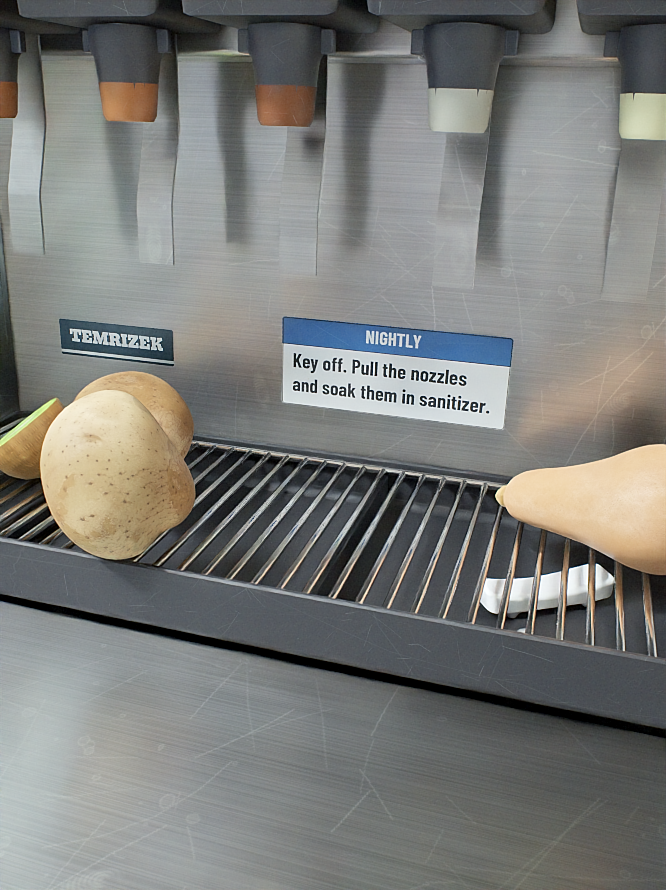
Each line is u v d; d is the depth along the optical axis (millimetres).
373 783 349
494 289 510
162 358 591
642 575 438
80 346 607
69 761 356
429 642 389
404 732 379
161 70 472
